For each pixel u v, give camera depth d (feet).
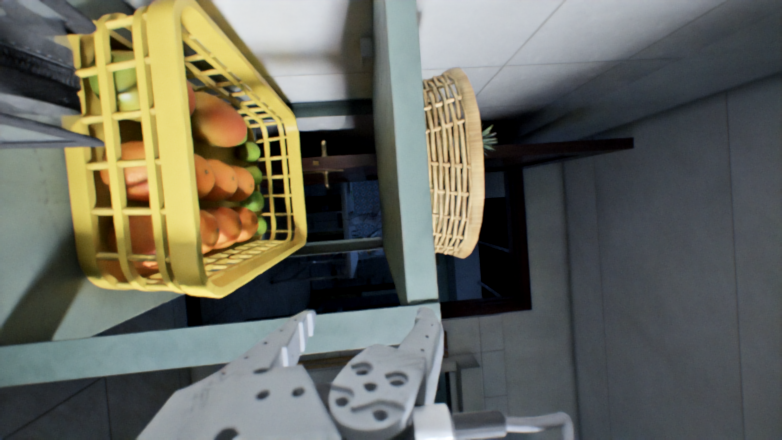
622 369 5.221
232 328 0.805
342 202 10.957
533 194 6.395
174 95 0.963
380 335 0.833
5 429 2.999
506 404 6.399
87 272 1.026
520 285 6.438
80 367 0.780
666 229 4.243
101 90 0.983
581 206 5.927
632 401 5.061
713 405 3.810
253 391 0.232
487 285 15.121
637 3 1.632
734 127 3.369
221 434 0.200
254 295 9.263
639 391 4.906
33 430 3.235
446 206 1.112
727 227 3.510
